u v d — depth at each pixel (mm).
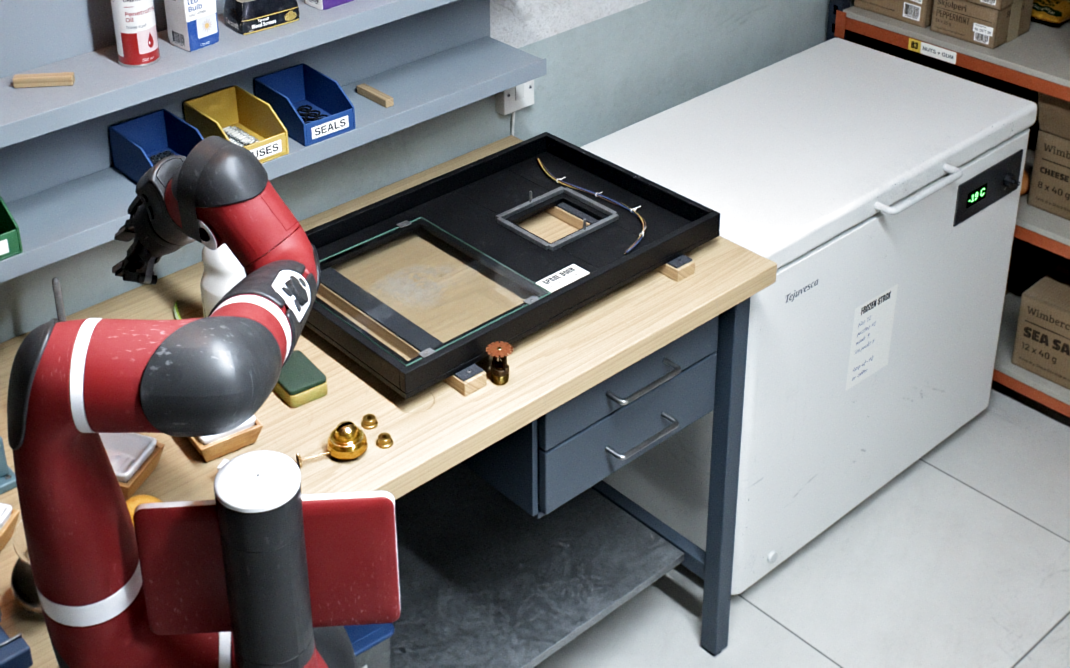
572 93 3099
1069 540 3113
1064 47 3326
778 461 2869
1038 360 3462
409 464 2023
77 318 2391
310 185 2688
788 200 2776
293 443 2073
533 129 3051
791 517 2976
